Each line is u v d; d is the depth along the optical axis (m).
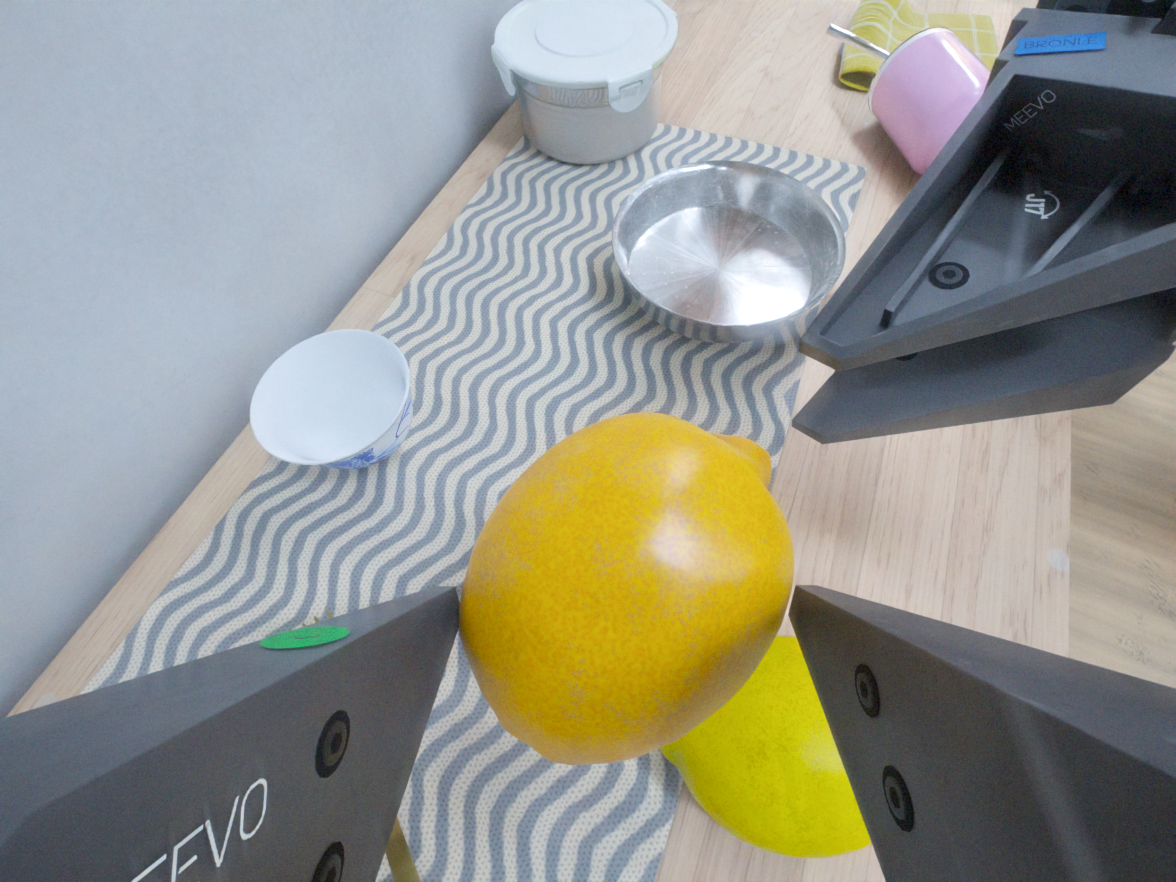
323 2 0.286
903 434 0.299
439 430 0.310
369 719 0.081
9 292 0.207
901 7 0.478
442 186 0.434
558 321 0.345
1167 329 0.135
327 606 0.264
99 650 0.259
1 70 0.185
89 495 0.260
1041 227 0.115
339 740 0.071
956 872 0.063
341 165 0.334
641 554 0.096
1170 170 0.104
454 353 0.336
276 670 0.063
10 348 0.213
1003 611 0.252
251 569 0.274
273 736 0.059
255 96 0.270
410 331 0.346
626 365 0.327
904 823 0.074
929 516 0.276
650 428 0.114
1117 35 0.105
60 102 0.202
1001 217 0.119
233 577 0.273
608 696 0.095
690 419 0.307
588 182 0.410
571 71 0.354
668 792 0.222
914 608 0.254
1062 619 0.250
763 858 0.212
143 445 0.277
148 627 0.262
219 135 0.260
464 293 0.360
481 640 0.107
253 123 0.273
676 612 0.095
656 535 0.097
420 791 0.226
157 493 0.293
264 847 0.057
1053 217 0.115
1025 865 0.052
